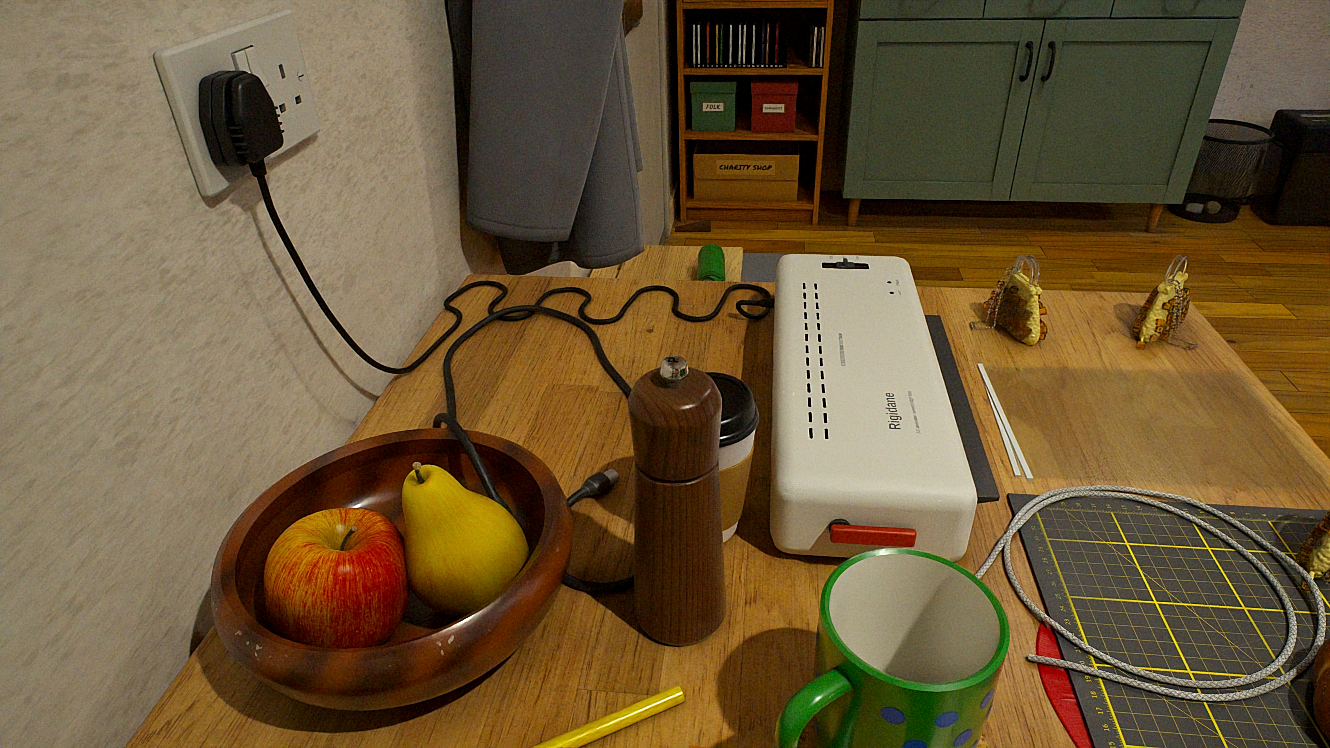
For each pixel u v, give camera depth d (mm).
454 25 879
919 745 358
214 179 513
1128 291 2436
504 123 863
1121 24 2418
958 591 399
